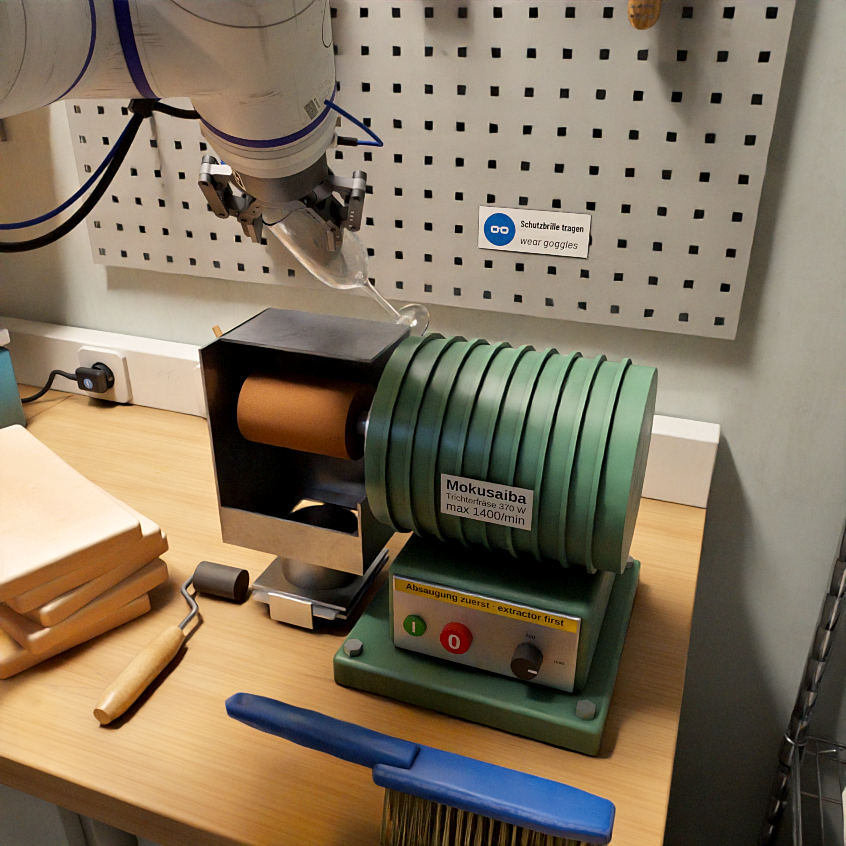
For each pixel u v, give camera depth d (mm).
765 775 1166
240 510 753
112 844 757
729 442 981
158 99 528
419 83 914
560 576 665
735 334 906
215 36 454
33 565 703
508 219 942
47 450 889
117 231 1146
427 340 674
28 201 1206
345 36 921
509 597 646
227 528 766
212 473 1044
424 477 624
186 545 902
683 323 921
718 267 883
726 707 1141
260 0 437
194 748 653
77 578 737
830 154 820
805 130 819
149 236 1131
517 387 613
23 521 765
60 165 1158
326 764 639
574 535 600
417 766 561
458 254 982
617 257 917
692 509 969
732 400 958
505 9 851
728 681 1122
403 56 908
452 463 613
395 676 685
